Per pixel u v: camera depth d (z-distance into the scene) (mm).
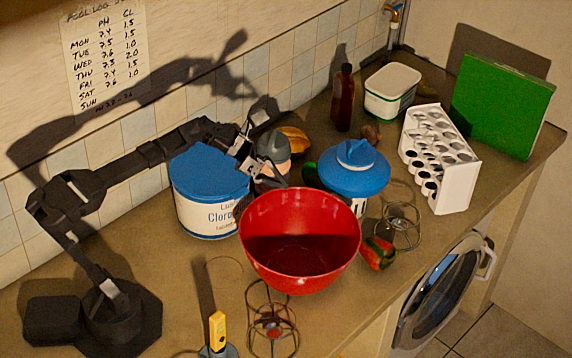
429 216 1876
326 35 2108
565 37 2038
